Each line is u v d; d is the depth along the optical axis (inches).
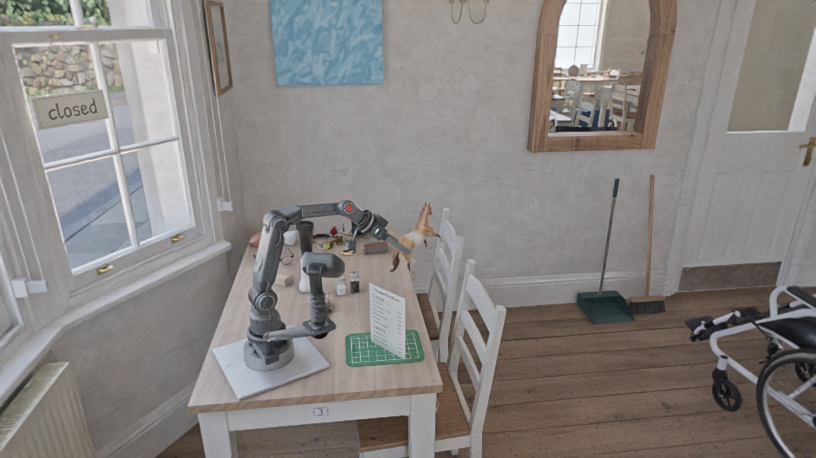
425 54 108.09
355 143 112.98
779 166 128.71
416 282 127.37
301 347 64.62
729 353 114.29
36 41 62.21
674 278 136.82
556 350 115.29
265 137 110.06
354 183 116.22
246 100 106.85
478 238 125.17
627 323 125.50
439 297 128.75
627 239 130.63
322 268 43.90
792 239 137.12
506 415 96.38
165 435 88.22
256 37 102.78
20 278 62.18
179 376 89.88
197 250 88.66
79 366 73.30
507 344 117.40
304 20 101.14
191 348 91.22
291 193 115.21
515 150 118.26
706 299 136.23
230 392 57.55
